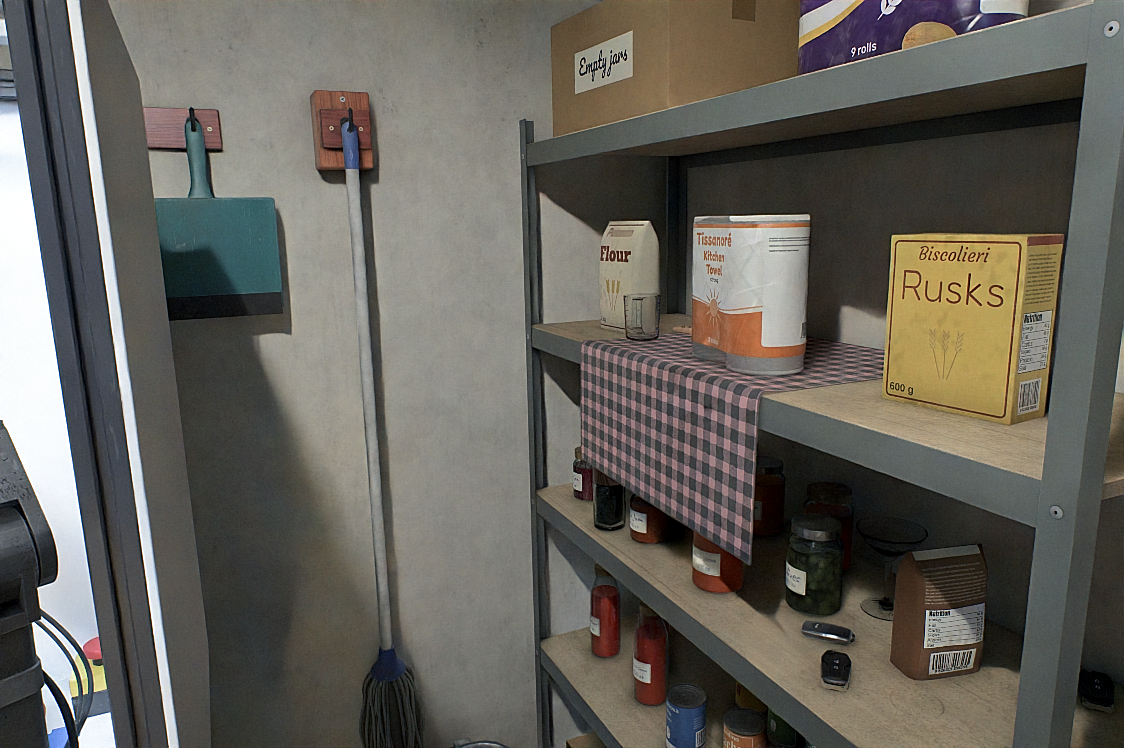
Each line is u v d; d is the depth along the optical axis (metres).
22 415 0.959
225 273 1.405
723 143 1.495
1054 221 1.024
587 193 1.772
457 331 1.698
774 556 1.399
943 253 0.866
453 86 1.602
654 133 1.154
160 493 0.591
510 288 1.733
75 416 0.458
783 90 0.896
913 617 1.011
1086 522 0.642
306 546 1.639
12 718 0.508
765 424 0.987
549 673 1.786
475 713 1.885
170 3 1.369
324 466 1.626
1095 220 0.597
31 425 0.965
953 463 0.738
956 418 0.859
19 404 0.956
